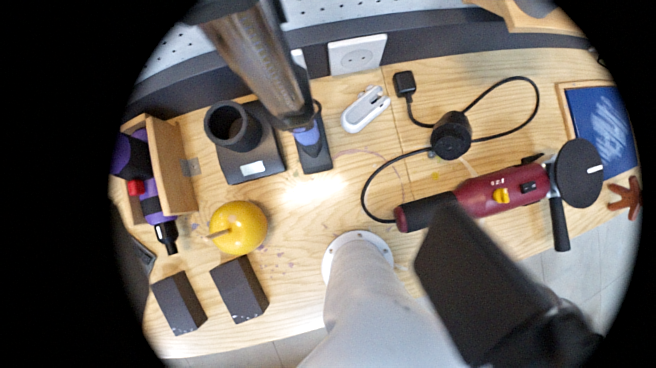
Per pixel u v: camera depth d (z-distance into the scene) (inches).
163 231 12.36
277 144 14.02
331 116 15.63
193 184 14.52
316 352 5.61
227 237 12.13
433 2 11.83
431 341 4.73
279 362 50.18
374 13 11.90
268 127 13.83
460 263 2.43
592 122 17.99
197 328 13.46
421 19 12.26
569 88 18.06
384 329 4.93
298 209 15.53
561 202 16.03
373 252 12.74
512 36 15.05
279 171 14.45
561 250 16.32
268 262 15.37
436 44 14.54
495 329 1.97
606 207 19.24
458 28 13.07
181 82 10.85
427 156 16.62
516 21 9.02
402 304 5.75
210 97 13.42
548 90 17.92
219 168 14.74
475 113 17.03
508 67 17.33
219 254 14.90
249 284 13.90
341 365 4.71
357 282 8.21
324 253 15.46
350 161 15.90
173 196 12.31
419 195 16.64
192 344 14.73
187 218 14.53
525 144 17.70
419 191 16.63
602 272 62.45
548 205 18.18
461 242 2.42
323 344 5.69
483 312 2.11
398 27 12.10
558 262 59.47
